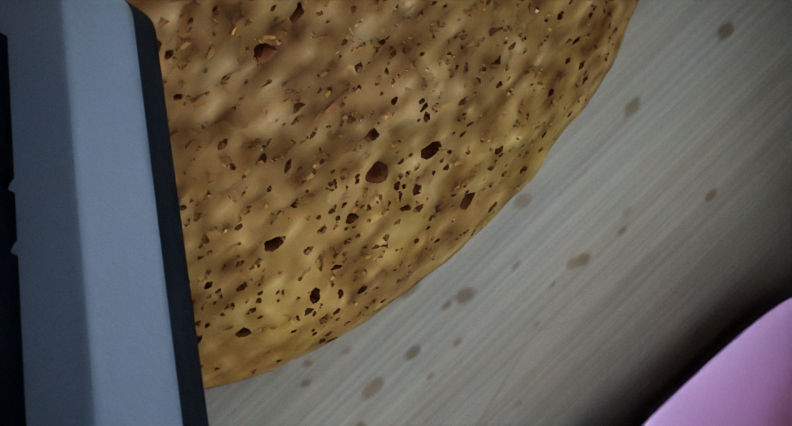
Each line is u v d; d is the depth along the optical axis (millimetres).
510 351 216
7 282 83
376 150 160
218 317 159
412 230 170
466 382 213
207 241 152
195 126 143
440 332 203
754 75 217
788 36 217
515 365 219
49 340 80
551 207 204
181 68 138
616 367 236
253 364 168
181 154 144
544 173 199
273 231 156
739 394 242
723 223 233
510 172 177
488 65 163
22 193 87
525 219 202
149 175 90
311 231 160
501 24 161
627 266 223
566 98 175
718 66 211
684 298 238
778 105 225
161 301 84
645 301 231
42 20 94
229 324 161
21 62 93
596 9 170
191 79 140
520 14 162
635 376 241
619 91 200
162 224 88
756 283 250
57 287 81
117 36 95
